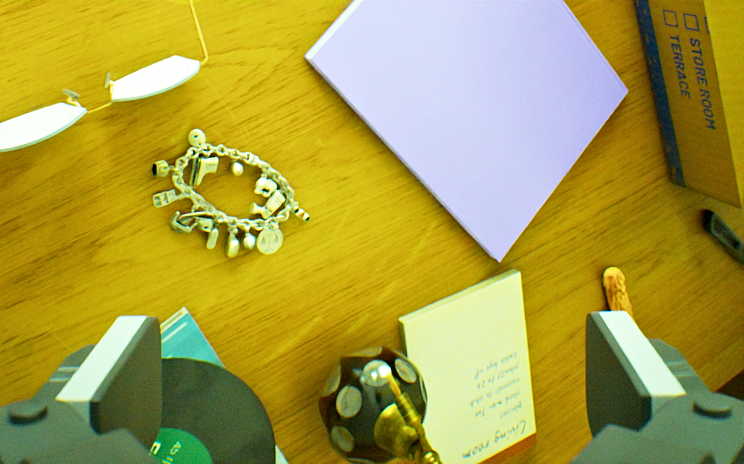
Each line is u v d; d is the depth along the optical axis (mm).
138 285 569
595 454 108
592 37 730
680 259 813
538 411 750
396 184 654
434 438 689
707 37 690
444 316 680
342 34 606
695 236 819
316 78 613
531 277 728
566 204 738
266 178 603
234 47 581
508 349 715
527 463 750
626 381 144
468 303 689
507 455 727
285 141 607
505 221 694
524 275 725
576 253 750
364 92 620
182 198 568
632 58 755
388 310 664
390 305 664
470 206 676
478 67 664
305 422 640
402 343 671
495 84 674
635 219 779
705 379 850
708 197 822
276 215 610
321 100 616
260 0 586
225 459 602
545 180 709
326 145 622
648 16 736
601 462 106
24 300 535
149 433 165
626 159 765
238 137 590
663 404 136
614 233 768
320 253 630
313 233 626
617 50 745
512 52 678
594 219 755
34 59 522
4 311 531
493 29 667
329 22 612
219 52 577
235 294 602
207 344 588
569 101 712
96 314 558
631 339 156
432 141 652
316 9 607
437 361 681
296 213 611
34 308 539
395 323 668
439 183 660
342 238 637
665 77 746
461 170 668
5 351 533
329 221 631
